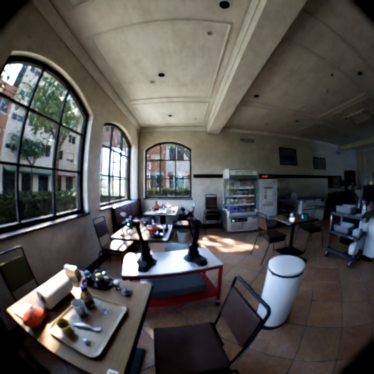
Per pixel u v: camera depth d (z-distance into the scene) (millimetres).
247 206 4614
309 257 2004
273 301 896
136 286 794
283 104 2834
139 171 4686
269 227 4283
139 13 879
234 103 2750
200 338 571
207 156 4759
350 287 807
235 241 3416
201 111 3622
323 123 3248
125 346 320
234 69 1777
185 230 3685
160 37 1323
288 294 840
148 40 1349
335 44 714
